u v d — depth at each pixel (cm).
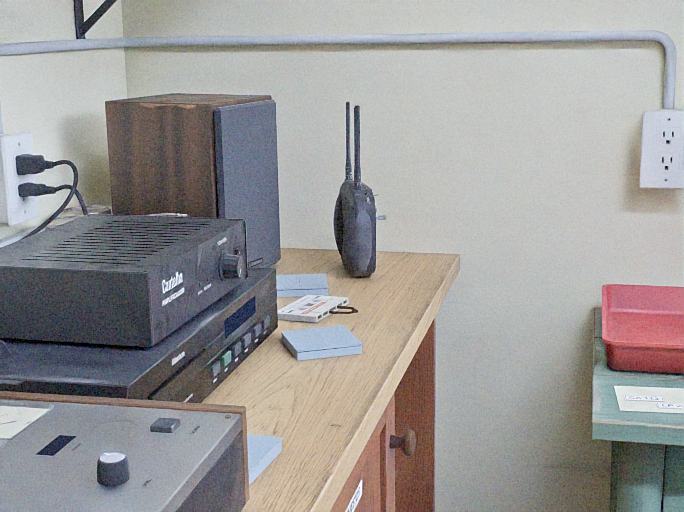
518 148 168.8
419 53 169.0
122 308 97.6
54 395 86.1
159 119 151.5
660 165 160.5
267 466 92.9
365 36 168.9
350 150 175.2
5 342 101.5
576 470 178.5
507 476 181.6
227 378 115.6
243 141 153.5
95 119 170.9
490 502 183.4
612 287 166.3
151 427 78.6
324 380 114.5
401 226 176.1
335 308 140.6
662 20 159.6
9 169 139.1
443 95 169.6
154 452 74.9
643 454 126.1
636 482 127.1
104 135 174.2
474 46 166.8
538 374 176.3
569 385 175.5
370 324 134.9
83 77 166.4
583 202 168.3
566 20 162.8
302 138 176.6
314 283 150.8
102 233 114.7
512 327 175.5
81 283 98.0
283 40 171.9
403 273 161.2
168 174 152.8
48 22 155.4
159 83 180.2
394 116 172.2
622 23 161.0
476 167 171.0
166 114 150.8
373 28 169.8
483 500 183.6
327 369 118.0
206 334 106.7
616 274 169.6
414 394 178.1
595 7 161.4
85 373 92.2
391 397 128.1
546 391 176.7
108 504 67.1
